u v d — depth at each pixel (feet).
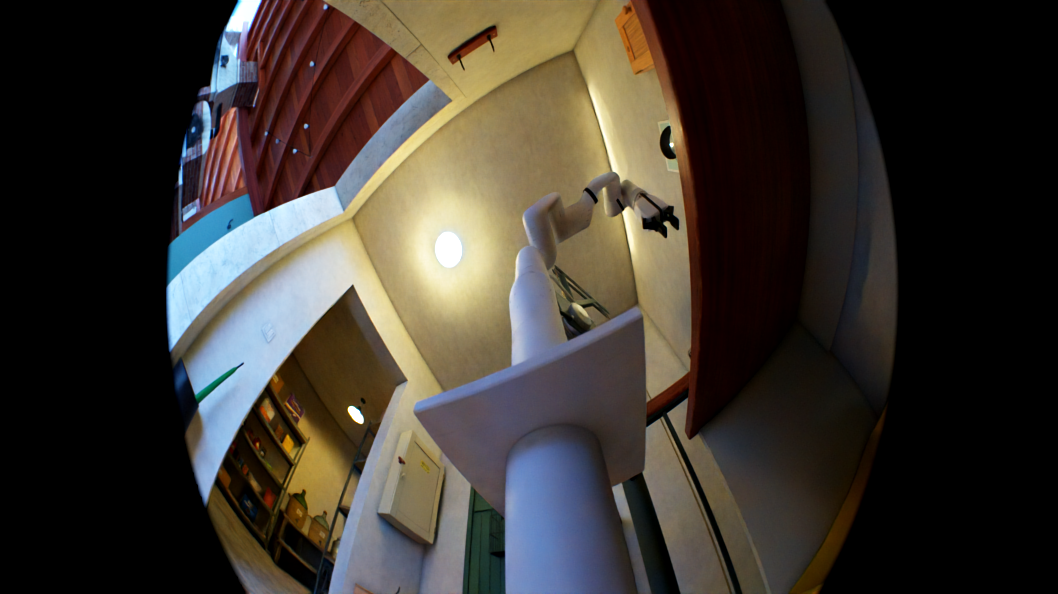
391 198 5.434
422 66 2.257
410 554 3.422
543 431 0.606
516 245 6.238
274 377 4.885
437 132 5.011
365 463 4.404
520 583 0.325
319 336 6.724
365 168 4.193
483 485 0.729
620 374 0.572
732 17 0.415
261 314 1.959
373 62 3.934
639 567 2.335
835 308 0.563
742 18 0.397
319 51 3.472
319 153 4.766
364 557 2.315
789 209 0.763
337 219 4.430
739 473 0.899
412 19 1.386
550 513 0.423
